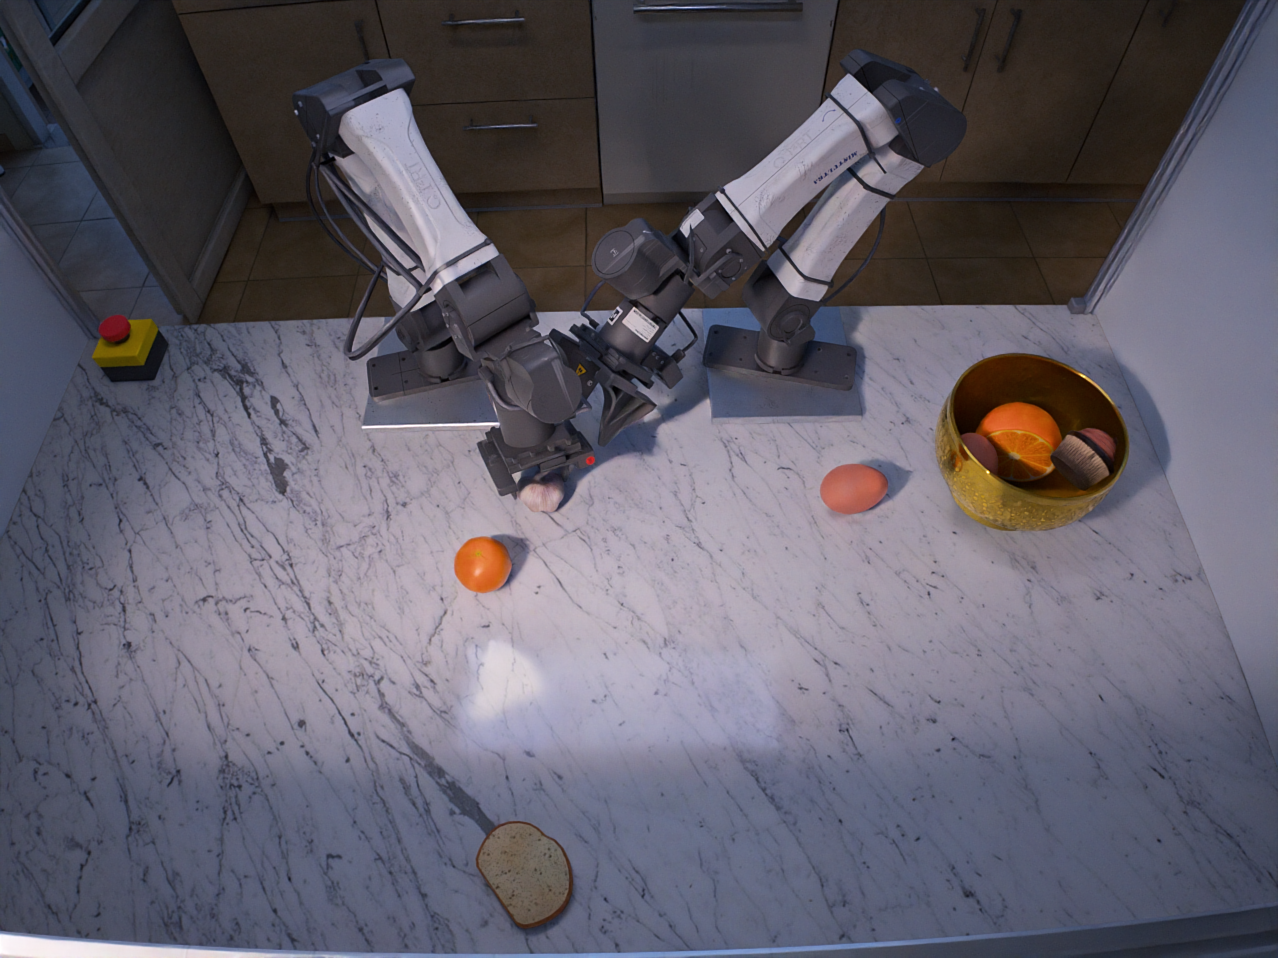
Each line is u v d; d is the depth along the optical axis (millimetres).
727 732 840
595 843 782
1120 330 1098
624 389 870
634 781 814
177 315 2289
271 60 1994
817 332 1124
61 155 2744
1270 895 735
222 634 901
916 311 1163
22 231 983
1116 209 2515
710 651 889
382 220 827
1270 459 819
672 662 883
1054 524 869
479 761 825
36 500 1000
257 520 983
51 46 1609
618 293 2309
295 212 2480
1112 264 1078
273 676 875
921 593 924
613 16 1936
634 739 837
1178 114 2190
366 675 876
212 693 863
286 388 1096
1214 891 740
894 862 768
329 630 904
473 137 2220
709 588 930
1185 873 751
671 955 227
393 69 738
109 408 1081
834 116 792
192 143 2245
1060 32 1992
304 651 891
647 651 890
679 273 869
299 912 745
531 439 868
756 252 859
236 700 859
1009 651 884
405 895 755
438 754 829
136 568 947
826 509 985
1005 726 838
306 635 901
